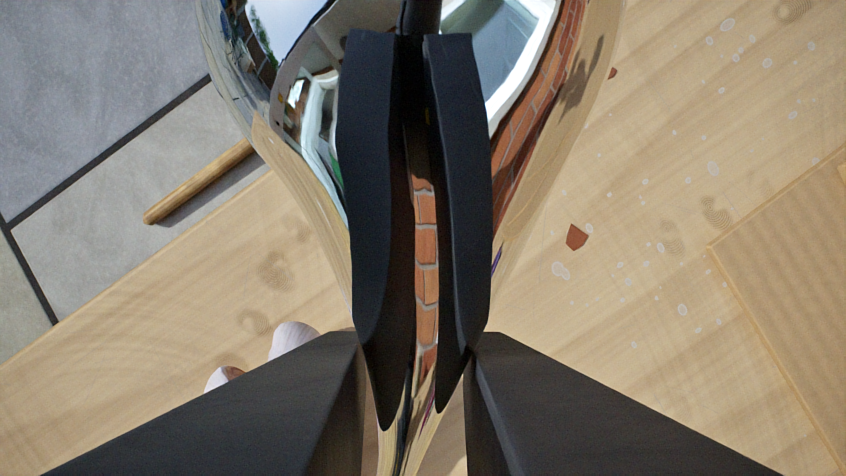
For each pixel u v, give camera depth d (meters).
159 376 0.301
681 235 0.284
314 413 0.065
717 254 0.276
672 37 0.283
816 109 0.279
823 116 0.279
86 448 0.304
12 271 1.209
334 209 0.073
